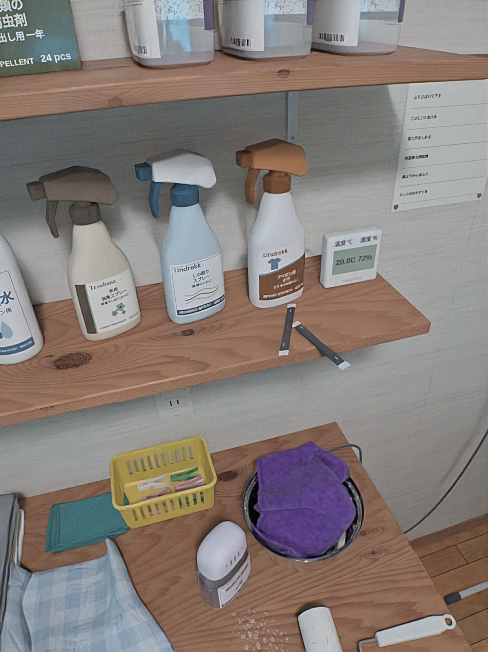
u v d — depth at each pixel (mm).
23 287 551
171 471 953
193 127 618
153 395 867
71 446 882
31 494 925
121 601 711
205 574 681
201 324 636
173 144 624
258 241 603
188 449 934
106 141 597
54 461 891
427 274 890
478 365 1106
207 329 626
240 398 936
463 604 1443
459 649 671
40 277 676
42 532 858
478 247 888
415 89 671
